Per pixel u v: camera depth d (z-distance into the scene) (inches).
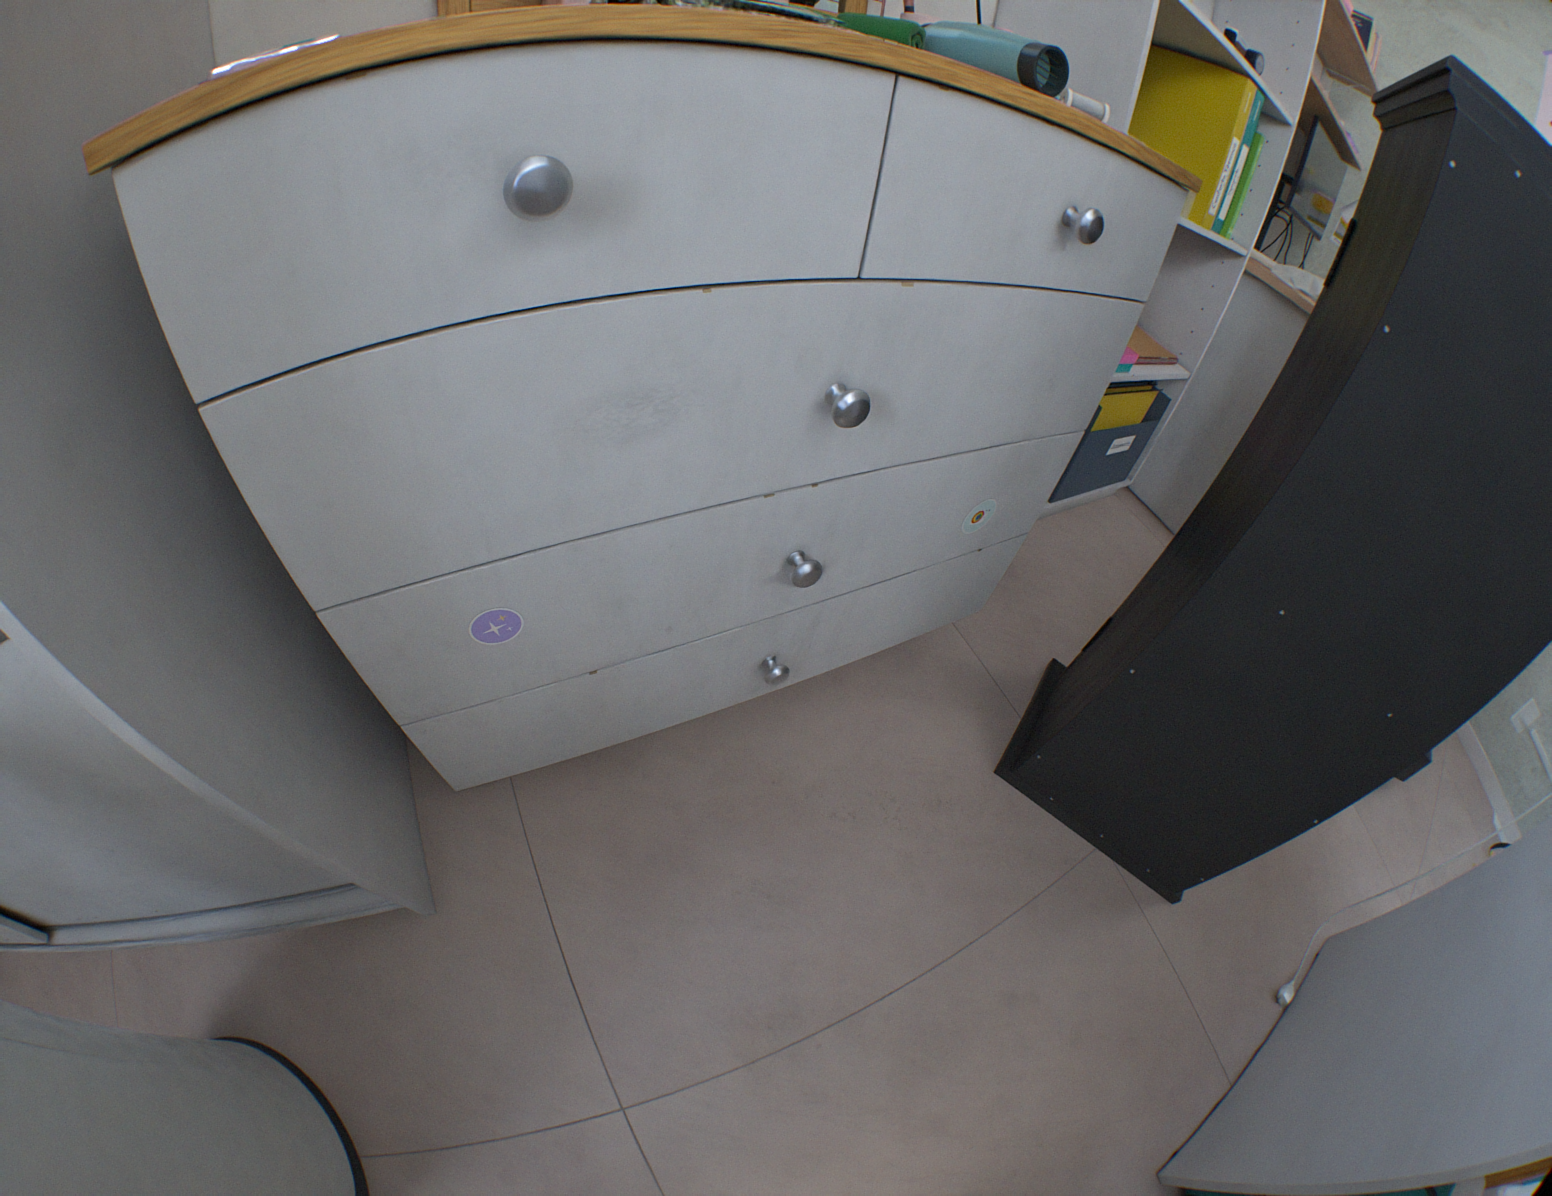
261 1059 16.03
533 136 8.74
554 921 25.32
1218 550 17.11
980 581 32.87
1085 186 13.68
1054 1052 20.49
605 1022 22.20
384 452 12.58
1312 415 11.91
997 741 33.30
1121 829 26.13
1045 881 27.19
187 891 17.03
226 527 15.01
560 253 10.91
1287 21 13.10
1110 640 27.18
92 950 15.45
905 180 12.19
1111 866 27.46
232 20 10.04
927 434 20.43
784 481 19.34
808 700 34.80
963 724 34.07
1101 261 16.55
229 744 12.31
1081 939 24.67
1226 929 23.48
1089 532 47.54
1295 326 29.07
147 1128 6.33
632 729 28.59
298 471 11.74
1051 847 28.56
